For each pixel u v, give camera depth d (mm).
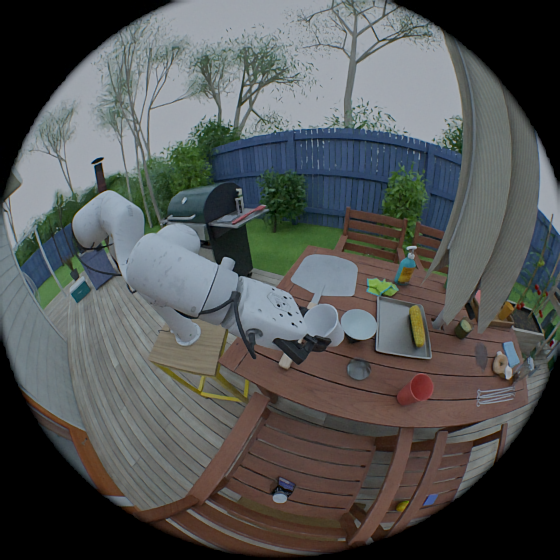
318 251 990
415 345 422
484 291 215
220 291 174
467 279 250
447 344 379
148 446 419
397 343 447
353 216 1280
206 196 1165
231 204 1417
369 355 436
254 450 376
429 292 617
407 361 385
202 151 3135
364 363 417
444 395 239
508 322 250
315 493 193
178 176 2969
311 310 304
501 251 153
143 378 896
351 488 182
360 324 497
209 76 3414
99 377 719
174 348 560
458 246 290
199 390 818
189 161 2783
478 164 150
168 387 889
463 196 238
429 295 601
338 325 266
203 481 152
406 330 481
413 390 289
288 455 358
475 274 222
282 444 401
